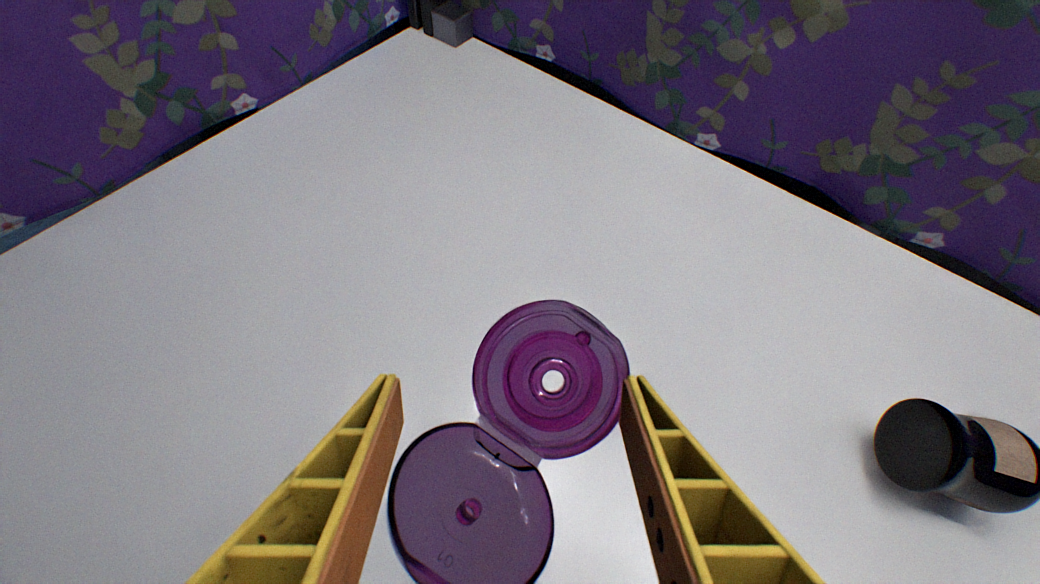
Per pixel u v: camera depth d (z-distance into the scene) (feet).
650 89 1.925
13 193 1.470
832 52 1.526
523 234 1.643
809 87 1.626
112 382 1.288
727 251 1.654
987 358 1.485
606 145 1.910
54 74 1.378
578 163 1.846
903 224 1.692
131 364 1.318
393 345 1.393
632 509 1.193
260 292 1.462
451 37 2.175
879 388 1.409
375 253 1.565
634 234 1.671
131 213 1.595
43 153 1.454
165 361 1.328
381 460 0.373
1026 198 1.476
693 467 0.357
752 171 3.371
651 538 0.341
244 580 0.279
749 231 1.709
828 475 1.265
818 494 1.238
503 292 1.512
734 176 1.857
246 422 1.252
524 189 1.756
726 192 1.808
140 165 1.692
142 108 1.621
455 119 1.942
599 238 1.652
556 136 1.922
